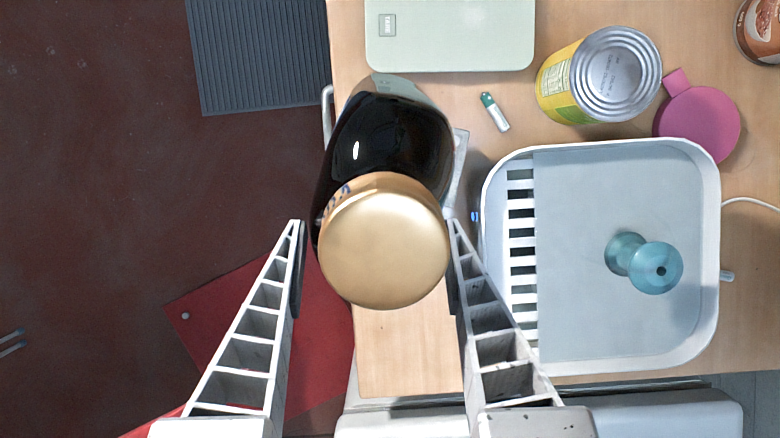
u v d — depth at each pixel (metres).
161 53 1.361
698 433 0.615
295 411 1.494
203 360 1.468
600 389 0.674
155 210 1.419
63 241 1.427
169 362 1.481
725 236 0.551
